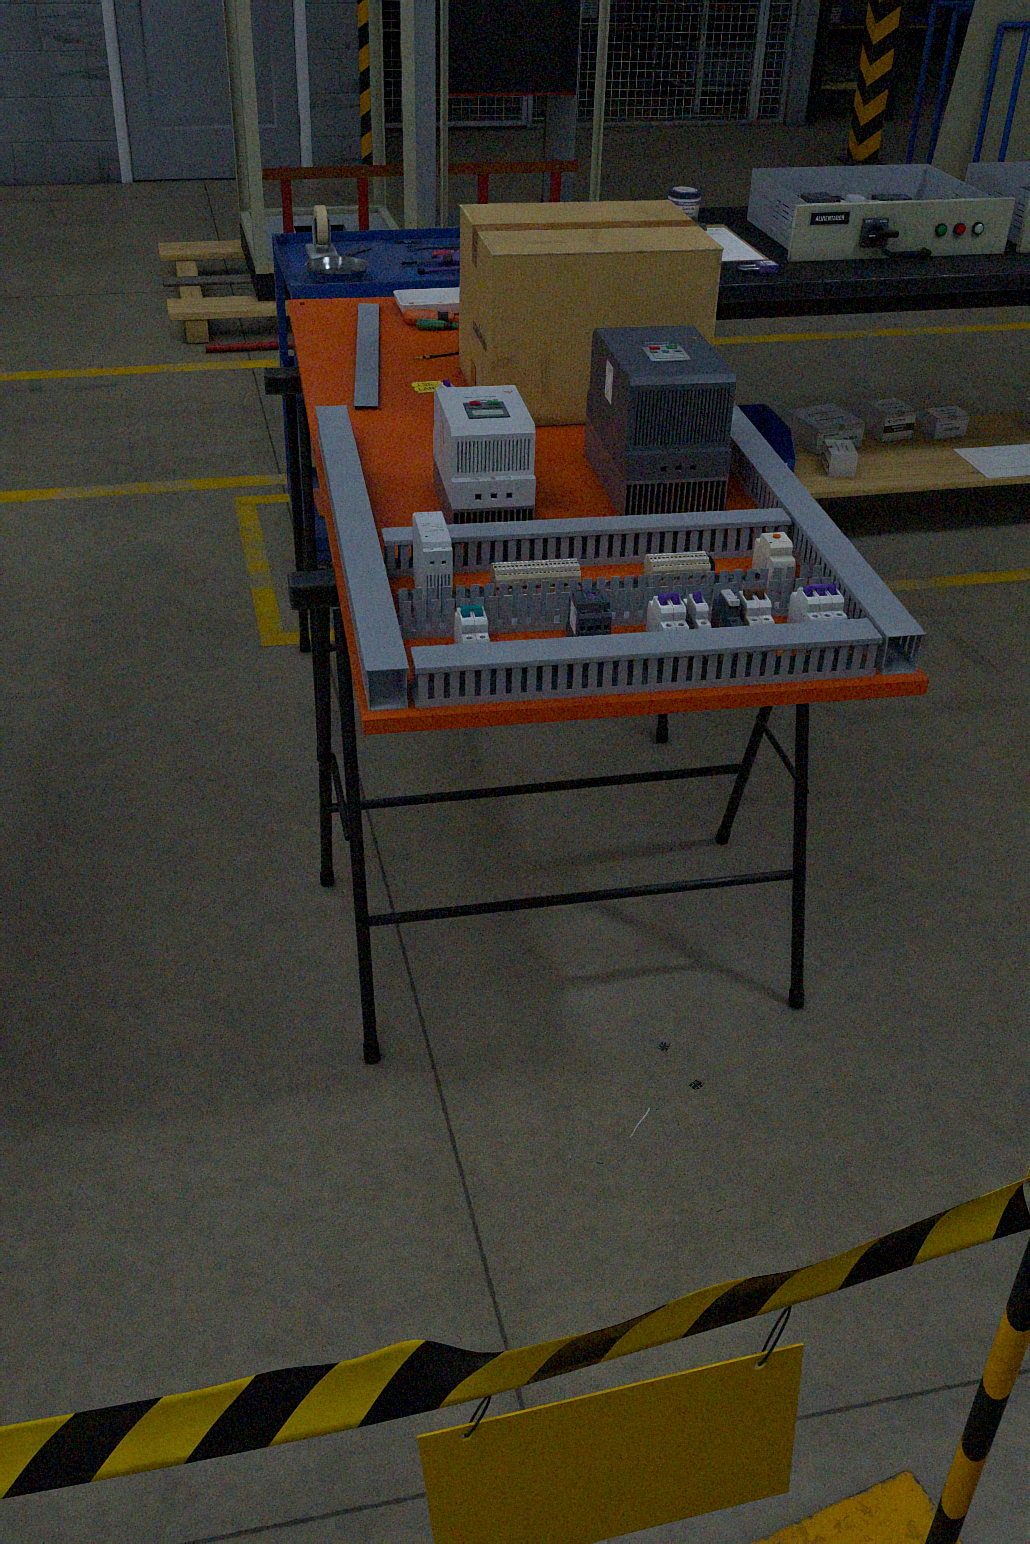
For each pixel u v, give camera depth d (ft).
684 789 10.447
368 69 24.246
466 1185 7.507
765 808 10.284
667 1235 7.286
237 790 10.290
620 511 7.866
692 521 7.405
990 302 12.286
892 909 9.412
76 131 23.793
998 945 9.152
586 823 10.082
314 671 10.402
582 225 8.849
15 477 14.544
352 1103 7.940
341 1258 7.123
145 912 9.190
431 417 9.004
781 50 29.038
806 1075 8.201
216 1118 7.828
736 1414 3.859
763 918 9.305
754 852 9.865
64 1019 8.402
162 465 14.883
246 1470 6.235
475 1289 7.000
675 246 8.526
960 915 9.382
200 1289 6.959
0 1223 7.237
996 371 17.893
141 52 23.428
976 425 14.604
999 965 8.999
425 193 19.370
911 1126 7.914
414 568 7.124
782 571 7.152
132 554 13.235
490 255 8.352
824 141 28.550
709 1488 4.038
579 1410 3.686
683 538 7.413
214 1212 7.326
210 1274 7.028
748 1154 7.724
